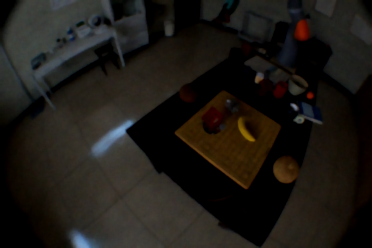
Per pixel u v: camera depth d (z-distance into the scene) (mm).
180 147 678
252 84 1000
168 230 950
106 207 1018
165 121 773
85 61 2250
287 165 541
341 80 2240
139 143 682
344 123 1681
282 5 2367
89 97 1901
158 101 1872
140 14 2251
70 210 917
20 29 947
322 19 1904
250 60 1214
